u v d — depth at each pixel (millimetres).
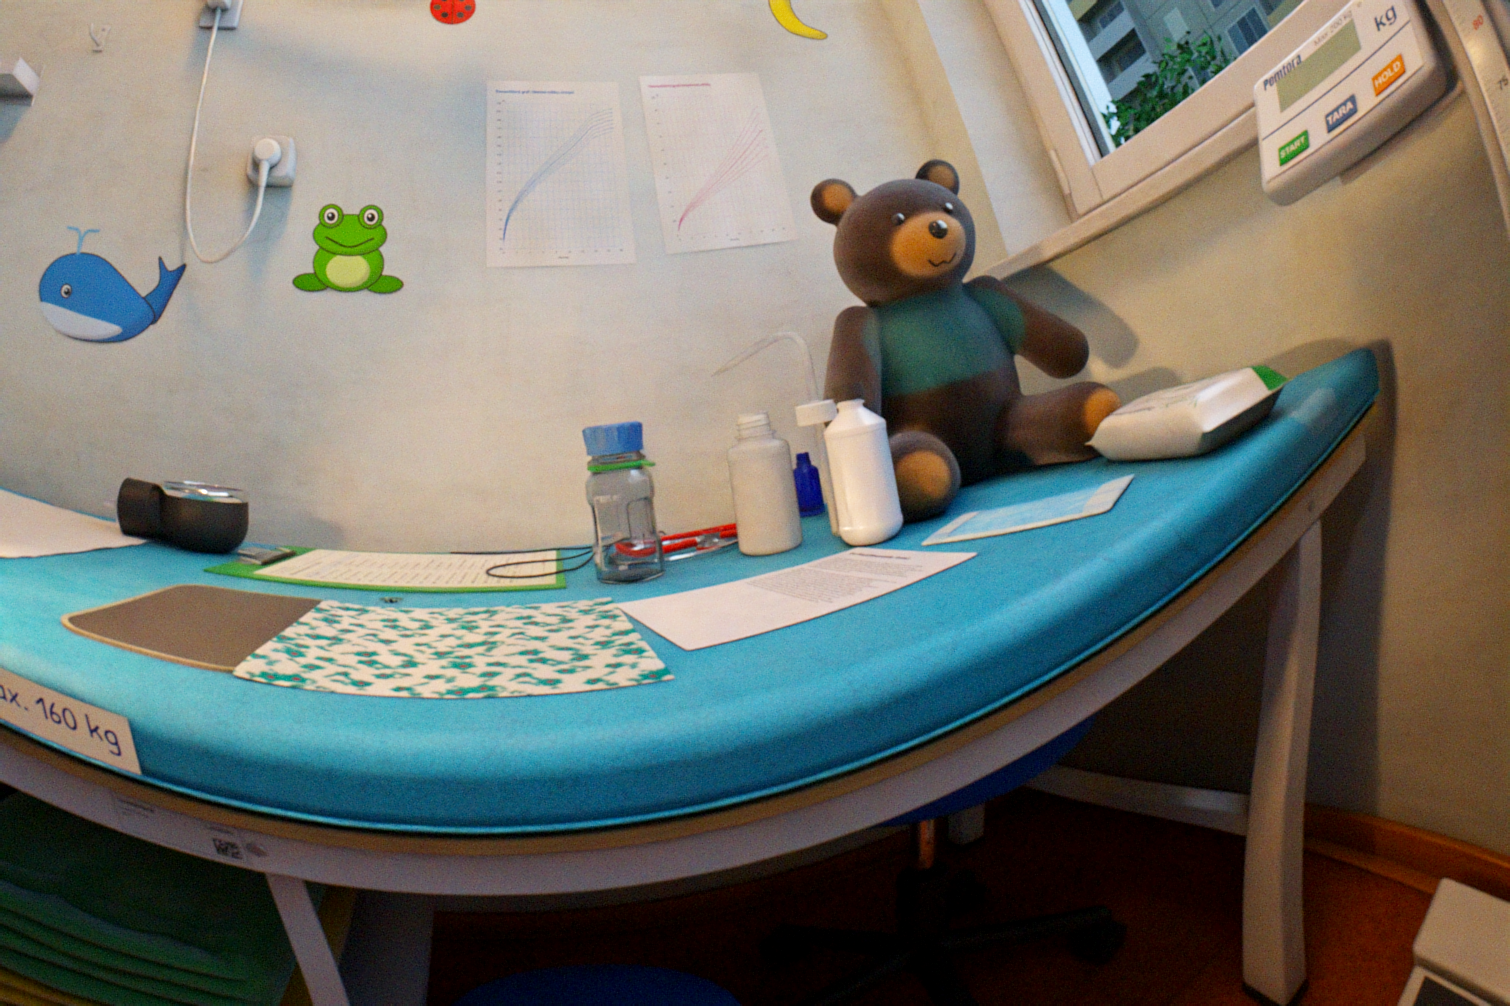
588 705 205
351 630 307
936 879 187
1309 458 240
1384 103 285
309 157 948
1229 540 215
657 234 966
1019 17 1084
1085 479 416
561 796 150
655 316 893
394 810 134
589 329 870
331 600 367
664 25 1189
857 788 158
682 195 1007
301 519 657
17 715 100
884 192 764
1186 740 255
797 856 395
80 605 228
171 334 757
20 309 712
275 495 668
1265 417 308
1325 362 369
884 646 220
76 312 736
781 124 1106
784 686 201
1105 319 699
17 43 949
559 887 121
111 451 641
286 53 1041
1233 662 281
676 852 140
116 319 747
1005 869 230
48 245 778
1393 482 214
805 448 802
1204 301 553
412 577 477
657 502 741
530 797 149
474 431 766
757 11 1240
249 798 120
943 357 632
